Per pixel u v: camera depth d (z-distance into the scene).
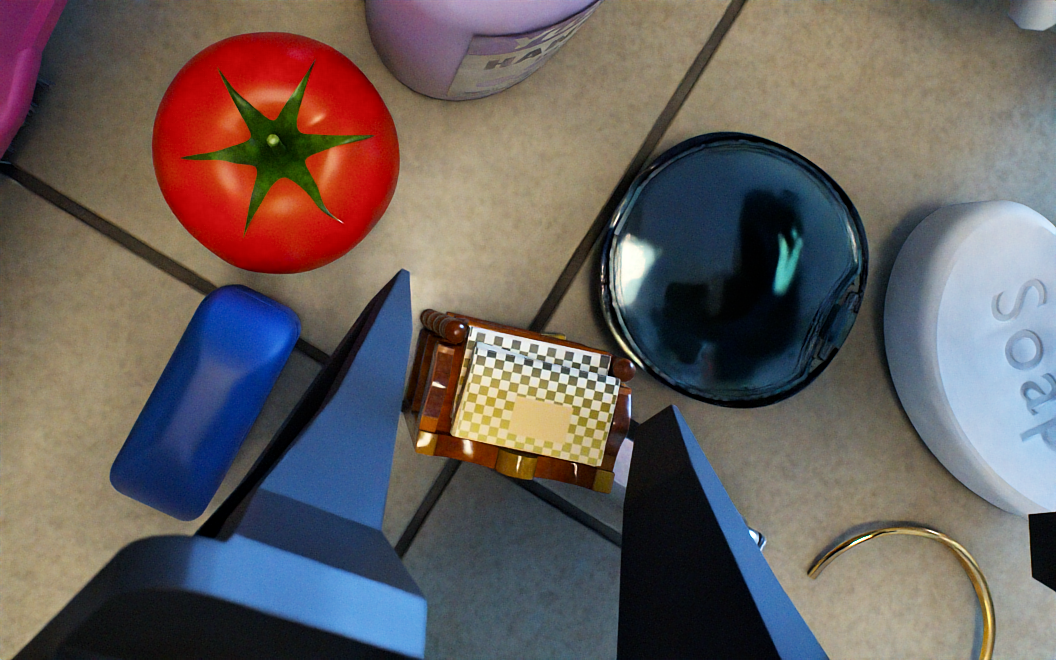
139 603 0.088
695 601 0.171
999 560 0.302
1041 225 0.267
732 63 0.289
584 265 0.285
